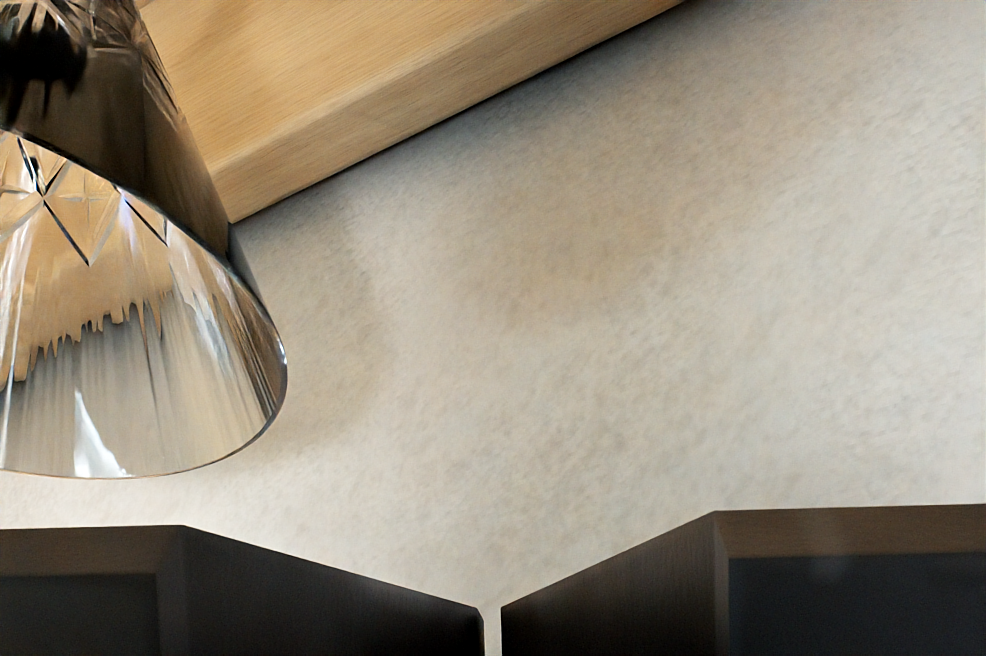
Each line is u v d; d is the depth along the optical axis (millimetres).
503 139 454
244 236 519
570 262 415
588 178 424
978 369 325
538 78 455
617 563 101
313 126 474
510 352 416
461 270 442
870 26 382
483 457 406
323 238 490
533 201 434
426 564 404
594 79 439
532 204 434
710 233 387
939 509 82
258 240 513
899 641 77
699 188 396
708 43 415
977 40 359
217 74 515
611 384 388
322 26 485
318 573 102
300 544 438
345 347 461
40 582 77
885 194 358
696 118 407
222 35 523
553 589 119
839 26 388
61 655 77
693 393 370
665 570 91
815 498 337
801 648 77
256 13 514
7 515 543
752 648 77
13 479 550
